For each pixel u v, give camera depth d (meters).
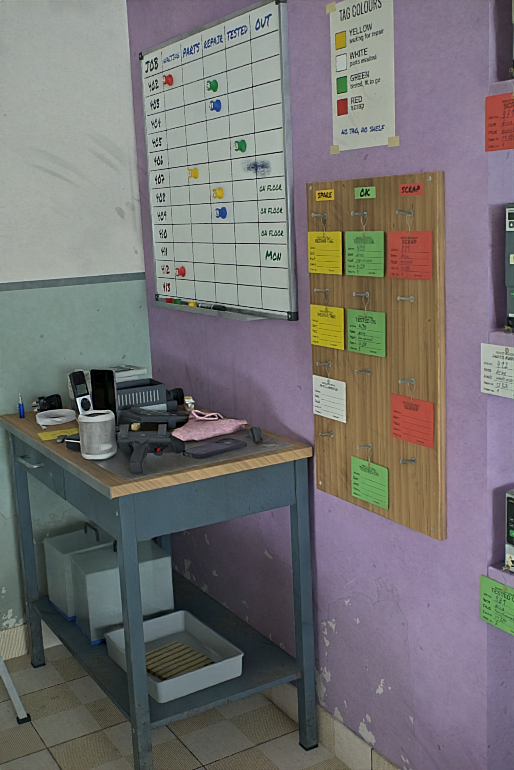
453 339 1.728
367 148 1.874
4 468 2.802
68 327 2.841
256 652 2.403
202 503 2.073
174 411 2.528
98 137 2.804
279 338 2.278
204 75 2.397
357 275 1.917
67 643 2.504
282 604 2.452
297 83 2.059
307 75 2.022
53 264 2.789
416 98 1.727
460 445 1.752
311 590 2.263
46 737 2.446
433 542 1.863
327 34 1.939
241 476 2.116
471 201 1.639
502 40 1.567
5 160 2.672
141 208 2.901
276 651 2.403
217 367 2.593
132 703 2.063
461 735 1.870
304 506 2.215
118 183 2.857
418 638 1.951
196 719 2.498
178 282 2.706
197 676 2.211
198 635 2.474
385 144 1.822
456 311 1.711
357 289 1.936
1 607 2.861
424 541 1.888
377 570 2.048
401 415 1.854
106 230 2.859
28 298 2.764
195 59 2.428
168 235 2.721
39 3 2.658
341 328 1.995
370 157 1.870
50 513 2.899
